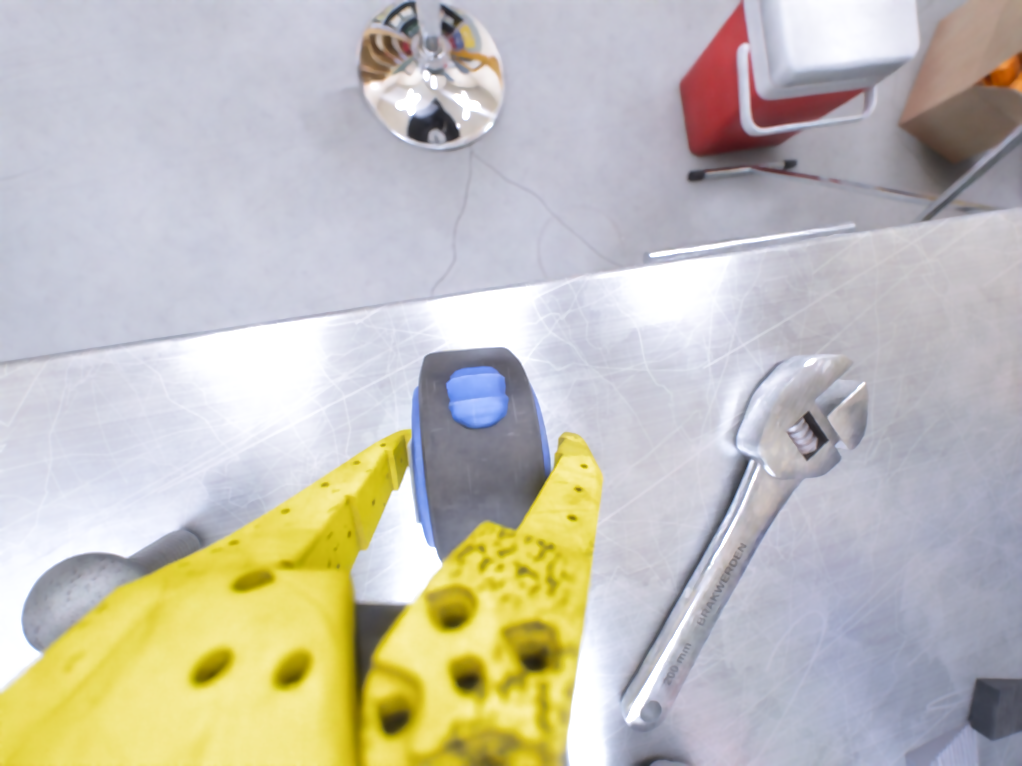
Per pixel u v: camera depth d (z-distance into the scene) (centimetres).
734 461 17.8
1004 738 22.1
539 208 103.6
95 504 13.4
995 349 20.2
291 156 92.3
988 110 108.4
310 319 14.3
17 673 13.3
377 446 9.9
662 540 17.4
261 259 92.5
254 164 91.0
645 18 105.5
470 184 100.0
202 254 90.3
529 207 103.1
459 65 93.6
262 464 14.3
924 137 122.2
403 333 14.9
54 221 84.9
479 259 101.6
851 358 18.6
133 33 85.3
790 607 18.9
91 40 84.1
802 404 16.5
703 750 18.5
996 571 21.2
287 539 6.5
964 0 123.6
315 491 8.0
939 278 19.3
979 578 21.0
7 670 13.3
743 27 84.8
